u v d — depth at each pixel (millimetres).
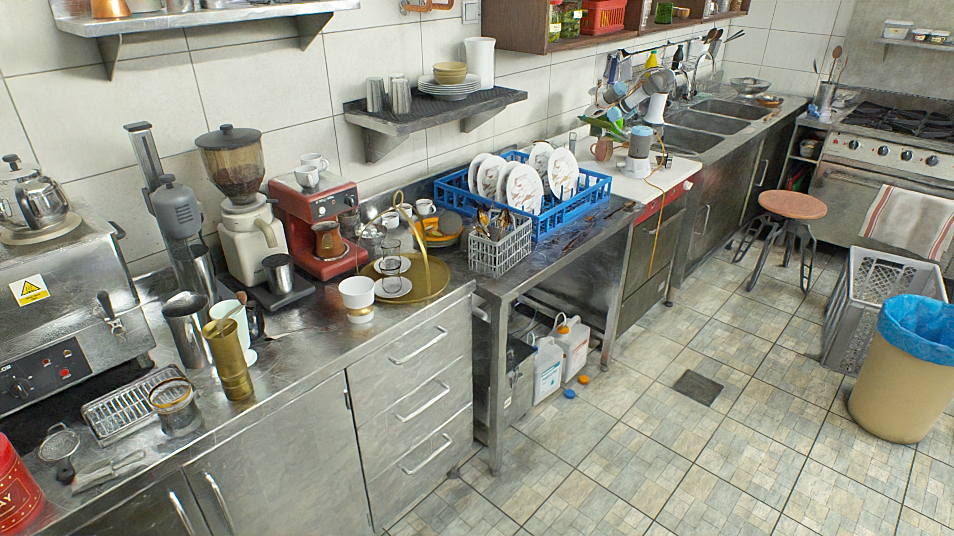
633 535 1817
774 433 2198
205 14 1141
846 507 1894
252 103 1510
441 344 1565
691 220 2669
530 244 1754
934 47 2999
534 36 1914
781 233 3069
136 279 1407
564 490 1974
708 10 2910
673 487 1981
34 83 1131
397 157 1984
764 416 2280
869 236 3062
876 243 3111
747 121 3174
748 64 3926
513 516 1884
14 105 1120
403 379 1489
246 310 1270
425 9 1700
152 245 1441
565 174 2116
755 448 2133
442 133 2112
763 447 2136
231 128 1305
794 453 2108
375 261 1617
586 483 2000
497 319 1637
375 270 1594
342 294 1324
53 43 1131
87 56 1185
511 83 2315
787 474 2022
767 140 3201
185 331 1128
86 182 1272
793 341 2719
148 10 1154
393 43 1792
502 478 2022
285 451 1249
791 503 1914
